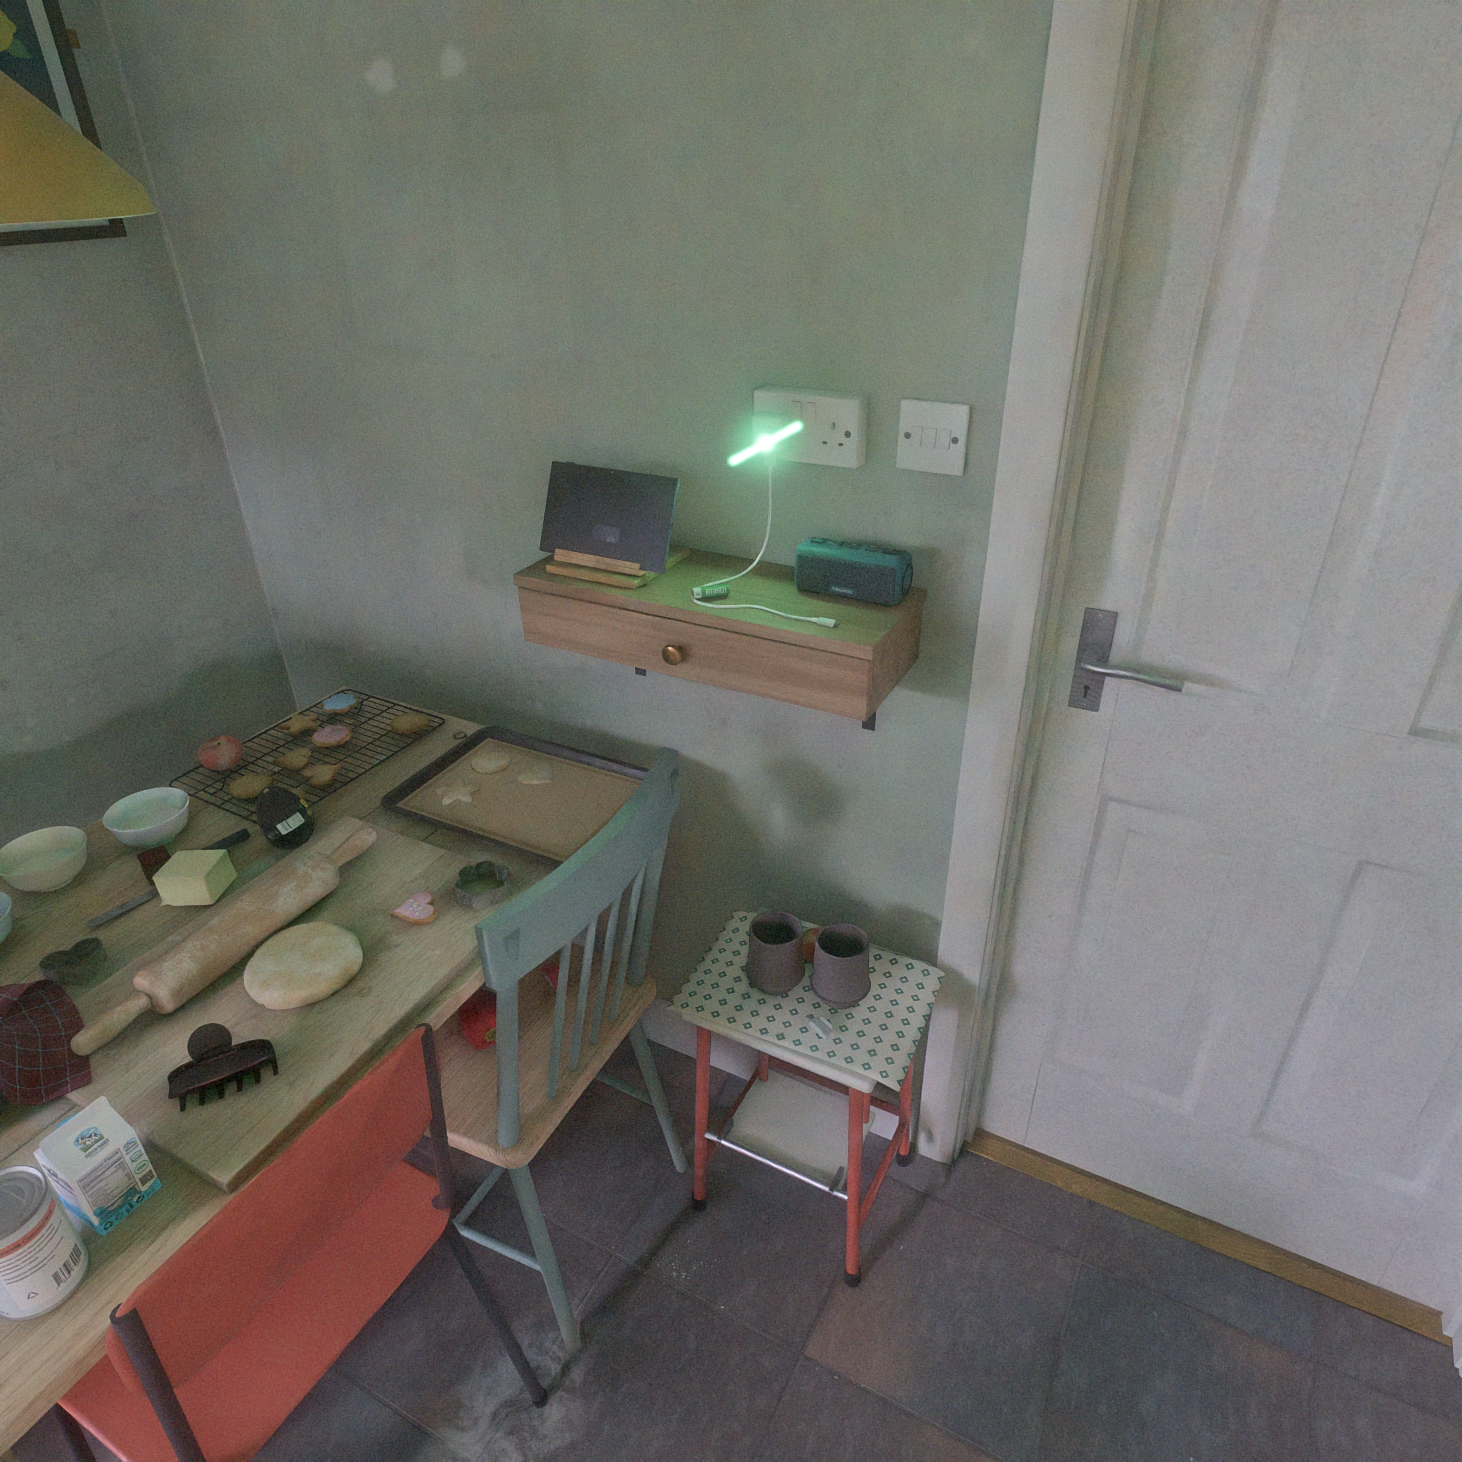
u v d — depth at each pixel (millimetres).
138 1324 810
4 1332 839
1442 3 897
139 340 1675
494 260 1394
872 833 1550
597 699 1701
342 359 1616
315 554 1878
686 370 1332
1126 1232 1688
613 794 1521
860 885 1612
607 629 1348
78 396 1609
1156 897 1460
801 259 1192
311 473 1778
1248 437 1129
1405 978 1337
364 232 1478
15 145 800
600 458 1465
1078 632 1326
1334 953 1379
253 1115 1004
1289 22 958
